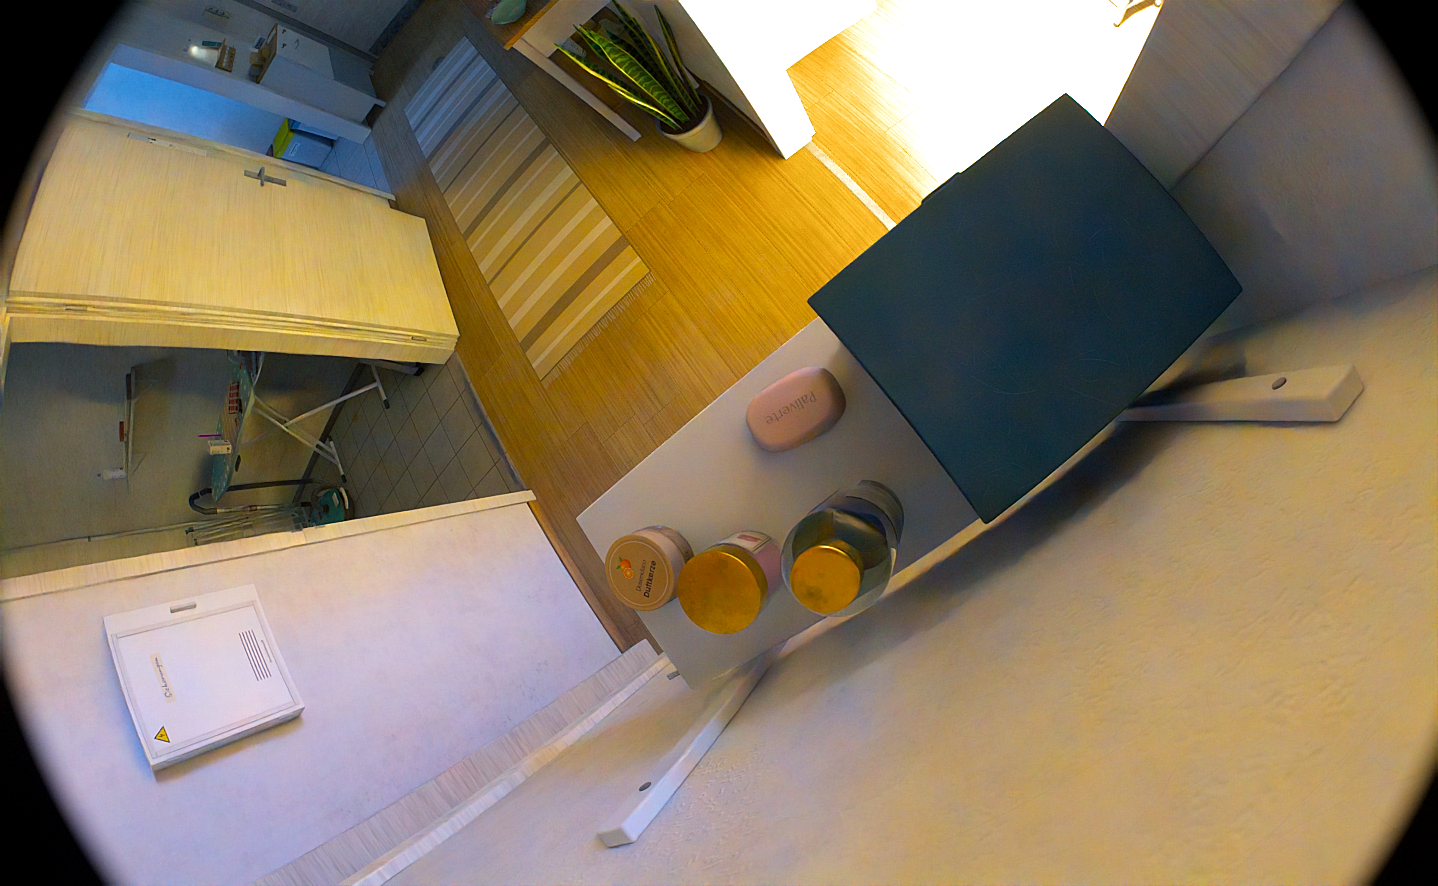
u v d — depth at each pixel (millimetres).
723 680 459
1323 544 72
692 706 427
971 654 191
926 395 241
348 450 2677
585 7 1156
